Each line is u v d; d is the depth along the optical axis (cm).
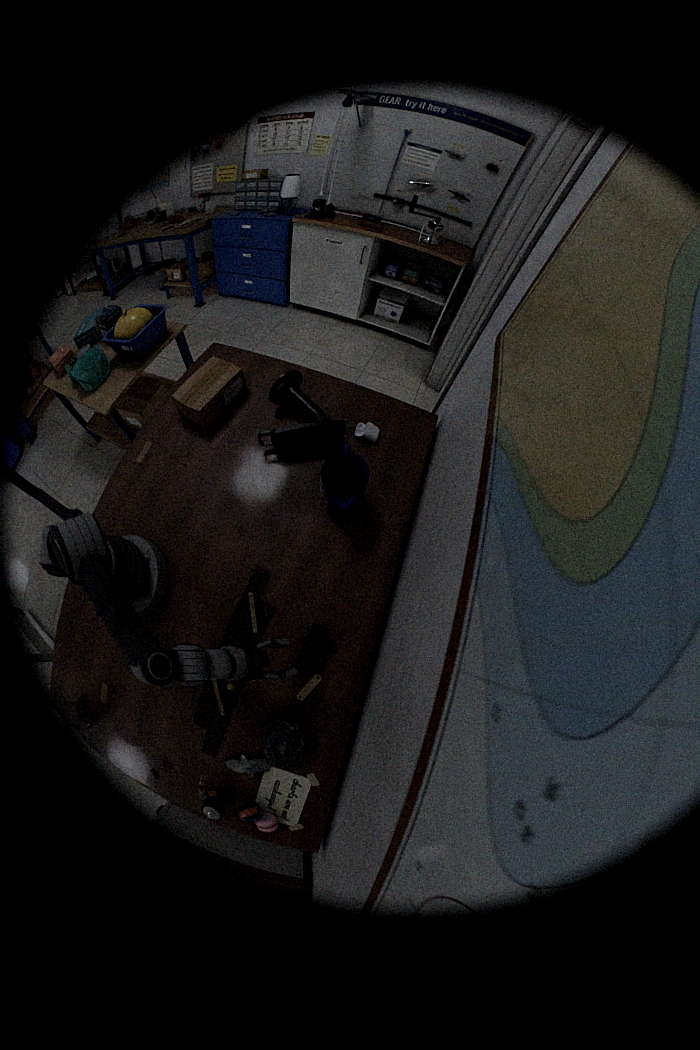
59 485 92.3
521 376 26.7
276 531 55.5
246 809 26.2
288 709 42.4
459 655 19.4
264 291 190.1
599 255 15.5
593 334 15.5
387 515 64.4
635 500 9.8
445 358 184.5
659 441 9.1
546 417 19.6
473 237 158.2
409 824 12.6
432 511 53.5
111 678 29.5
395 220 155.8
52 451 93.8
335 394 73.2
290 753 33.7
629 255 11.6
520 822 6.6
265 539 54.2
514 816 7.1
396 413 76.5
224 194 121.3
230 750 34.4
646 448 9.8
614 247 13.4
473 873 5.6
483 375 51.3
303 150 95.5
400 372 208.5
